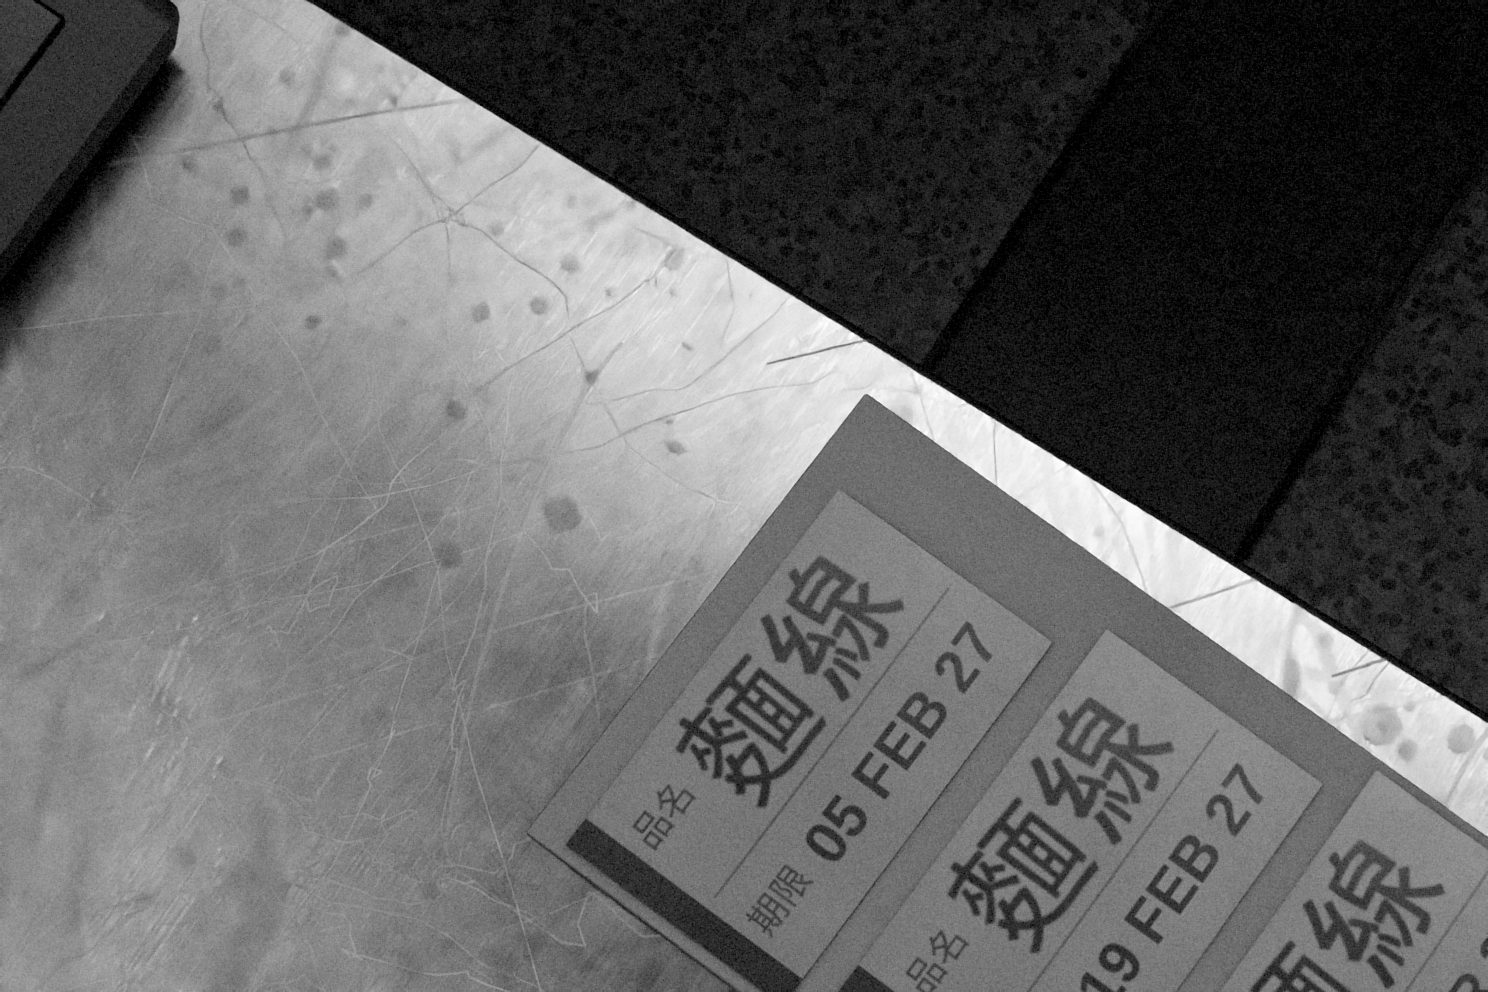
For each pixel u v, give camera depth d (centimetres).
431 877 50.4
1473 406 137.7
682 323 52.8
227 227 53.2
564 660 51.3
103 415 52.3
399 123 53.7
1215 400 137.6
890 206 139.9
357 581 51.6
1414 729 51.1
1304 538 136.0
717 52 141.8
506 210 53.3
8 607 51.4
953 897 50.2
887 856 50.3
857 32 142.1
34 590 51.5
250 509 51.9
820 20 142.2
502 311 52.8
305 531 51.8
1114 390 137.7
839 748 50.8
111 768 50.8
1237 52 142.0
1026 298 138.8
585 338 52.7
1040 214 139.8
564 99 141.1
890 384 52.6
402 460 52.2
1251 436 137.2
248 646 51.3
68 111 52.1
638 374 52.6
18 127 52.0
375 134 53.7
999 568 51.6
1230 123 141.1
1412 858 50.4
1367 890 50.2
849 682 51.1
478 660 51.3
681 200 139.9
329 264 53.0
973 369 137.9
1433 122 141.2
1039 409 137.5
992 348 138.2
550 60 141.6
